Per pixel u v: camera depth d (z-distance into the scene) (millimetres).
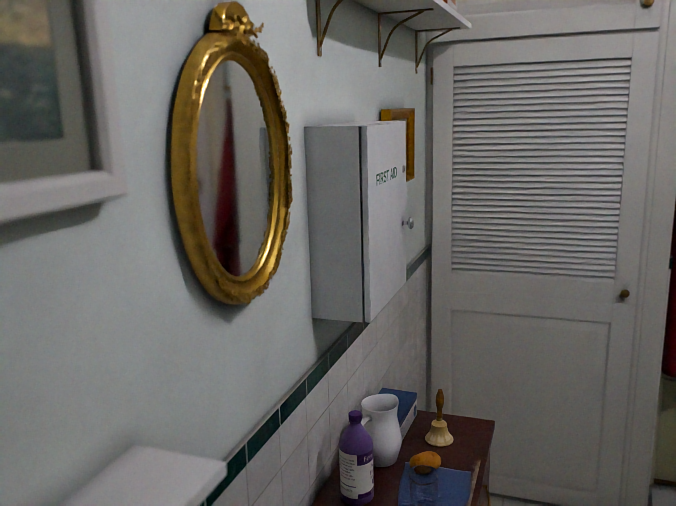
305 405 1461
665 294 2461
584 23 2321
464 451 1728
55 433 732
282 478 1355
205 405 1050
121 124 814
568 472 2749
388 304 2148
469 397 2830
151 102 871
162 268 915
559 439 2729
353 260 1421
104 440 814
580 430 2687
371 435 1636
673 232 2521
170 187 923
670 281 2552
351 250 1417
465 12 2462
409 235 2435
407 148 2242
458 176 2624
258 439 1223
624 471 2682
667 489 2904
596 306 2542
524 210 2556
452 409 2881
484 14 2438
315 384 1506
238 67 1062
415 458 1605
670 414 2840
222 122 1022
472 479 1598
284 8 1262
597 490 2723
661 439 2880
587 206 2468
